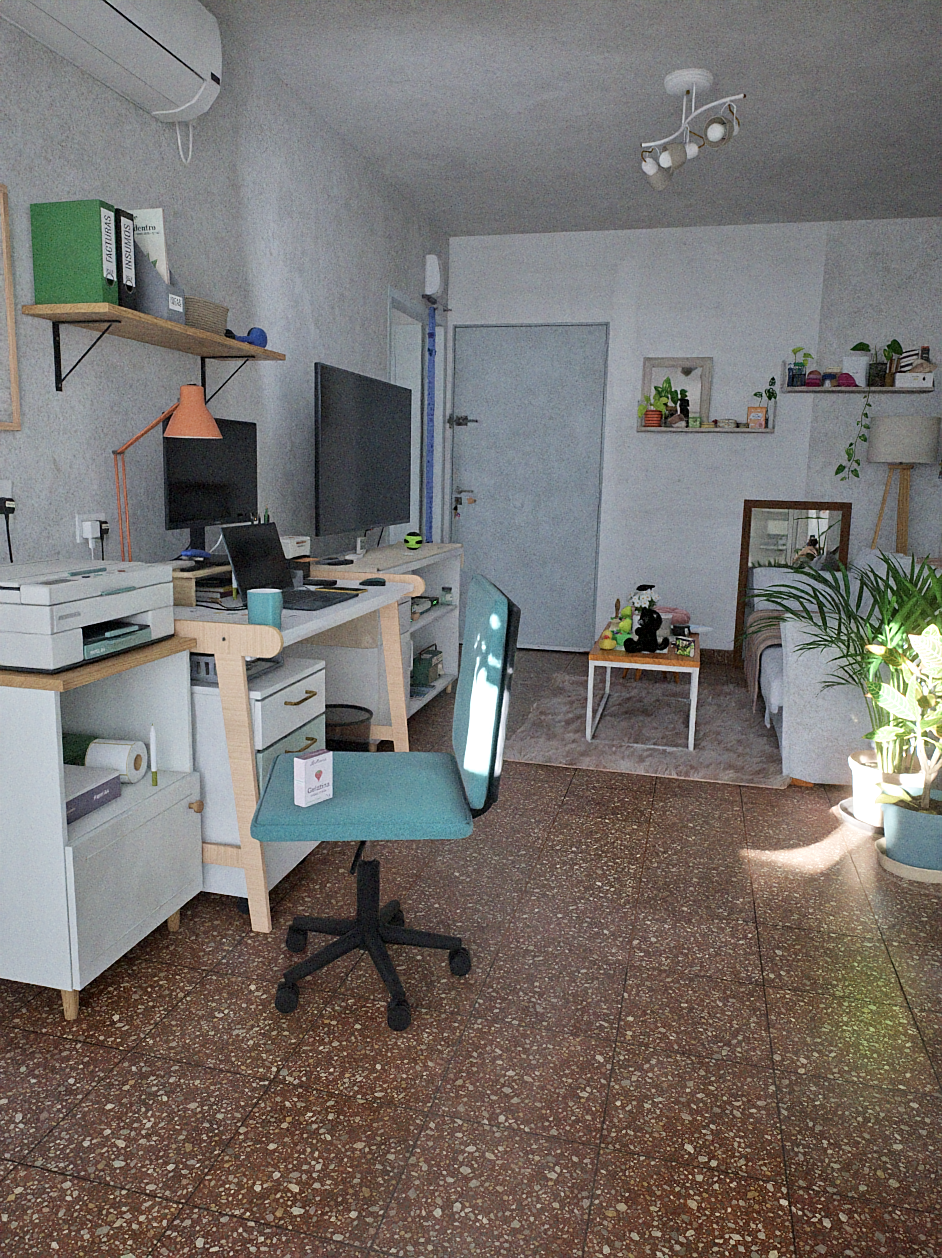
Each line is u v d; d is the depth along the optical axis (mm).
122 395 2575
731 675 5284
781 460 5329
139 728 2223
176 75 2447
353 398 3714
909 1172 1513
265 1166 1496
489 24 2919
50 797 1757
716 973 2110
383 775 2020
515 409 5670
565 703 4421
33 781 1761
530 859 2711
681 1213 1419
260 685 2253
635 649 3802
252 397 3313
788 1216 1417
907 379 4920
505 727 1798
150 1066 1739
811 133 3778
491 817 3034
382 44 3073
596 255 5404
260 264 3305
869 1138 1590
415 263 5007
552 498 5702
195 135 2843
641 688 4762
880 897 2512
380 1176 1481
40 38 2157
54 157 2249
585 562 5715
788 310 5190
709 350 5331
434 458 5756
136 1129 1573
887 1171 1514
